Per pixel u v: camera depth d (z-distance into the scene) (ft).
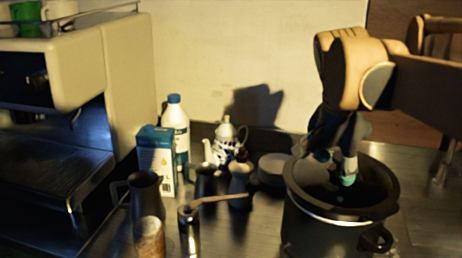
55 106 2.184
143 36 3.241
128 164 3.527
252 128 3.779
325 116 1.714
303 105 3.633
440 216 3.169
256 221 2.811
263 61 3.518
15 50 2.062
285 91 3.608
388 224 2.782
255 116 3.804
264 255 2.463
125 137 3.136
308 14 3.222
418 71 0.925
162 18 3.536
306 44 3.351
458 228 3.186
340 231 1.988
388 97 1.097
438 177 3.279
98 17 2.943
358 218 1.898
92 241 2.481
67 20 2.374
